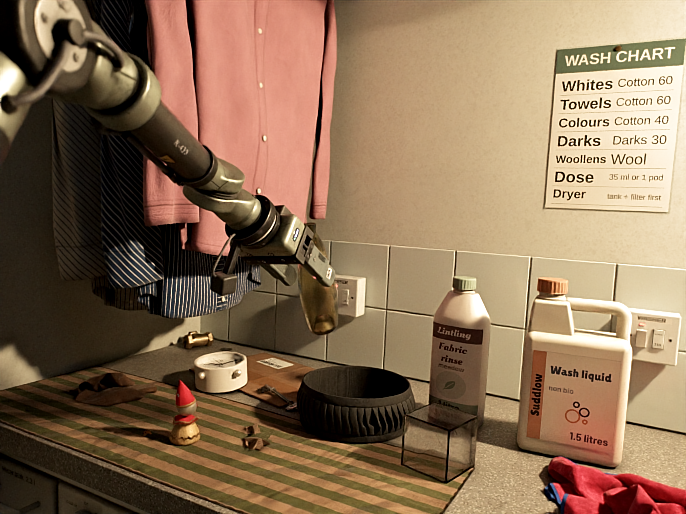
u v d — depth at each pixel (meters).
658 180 0.966
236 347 1.410
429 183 1.169
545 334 0.847
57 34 0.336
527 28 1.054
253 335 1.419
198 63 0.855
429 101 1.157
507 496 0.732
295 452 0.831
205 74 0.864
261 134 0.996
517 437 0.878
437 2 1.134
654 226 0.975
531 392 0.855
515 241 1.092
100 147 0.959
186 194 0.634
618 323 0.834
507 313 1.104
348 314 1.228
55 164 0.927
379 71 1.206
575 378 0.828
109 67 0.393
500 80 1.084
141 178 0.896
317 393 0.889
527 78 1.060
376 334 1.248
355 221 1.260
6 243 1.033
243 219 0.670
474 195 1.125
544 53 1.042
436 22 1.138
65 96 0.401
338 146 1.268
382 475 0.772
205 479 0.740
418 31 1.158
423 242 1.185
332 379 1.036
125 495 0.747
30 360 1.094
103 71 0.388
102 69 0.386
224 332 1.465
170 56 0.801
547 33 1.037
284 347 1.374
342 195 1.272
